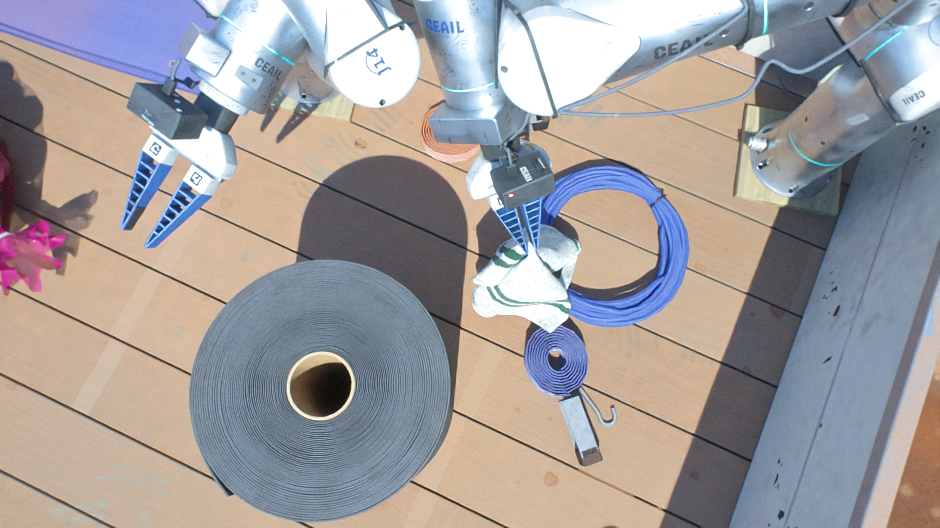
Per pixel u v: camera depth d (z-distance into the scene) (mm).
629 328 1246
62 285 1263
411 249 1279
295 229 1288
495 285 1111
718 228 1289
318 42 709
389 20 697
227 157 814
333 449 814
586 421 1171
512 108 805
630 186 1268
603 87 1354
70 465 1192
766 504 1069
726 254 1278
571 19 611
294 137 1330
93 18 1325
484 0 724
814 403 1061
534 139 1330
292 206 1298
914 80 907
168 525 1170
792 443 1073
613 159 1322
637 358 1234
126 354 1235
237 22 767
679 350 1238
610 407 1215
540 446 1199
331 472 816
